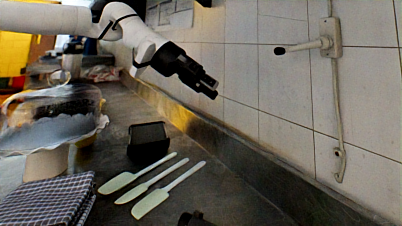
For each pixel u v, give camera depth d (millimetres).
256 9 740
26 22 442
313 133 528
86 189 516
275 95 633
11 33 5792
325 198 446
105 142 880
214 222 495
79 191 511
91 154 789
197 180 643
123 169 698
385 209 399
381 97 423
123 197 558
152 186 617
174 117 1067
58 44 4292
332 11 522
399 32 412
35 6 456
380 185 409
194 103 1009
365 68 451
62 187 514
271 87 648
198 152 801
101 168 703
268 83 660
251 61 731
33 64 2375
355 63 468
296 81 581
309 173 523
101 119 801
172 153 780
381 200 405
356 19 476
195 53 1055
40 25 453
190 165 719
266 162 579
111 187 594
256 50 718
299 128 559
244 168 642
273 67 651
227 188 608
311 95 543
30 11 447
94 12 2659
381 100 423
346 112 472
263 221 498
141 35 539
